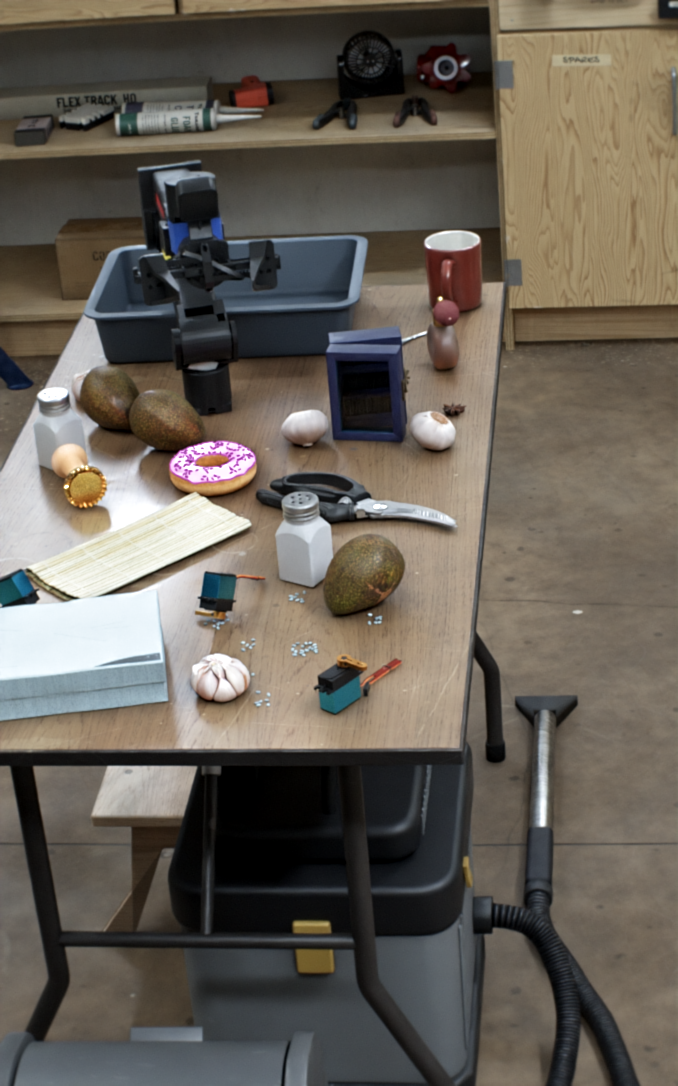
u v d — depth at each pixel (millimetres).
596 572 3933
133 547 2536
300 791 2621
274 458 2735
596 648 3704
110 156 5198
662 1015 2870
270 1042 2171
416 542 2514
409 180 5151
